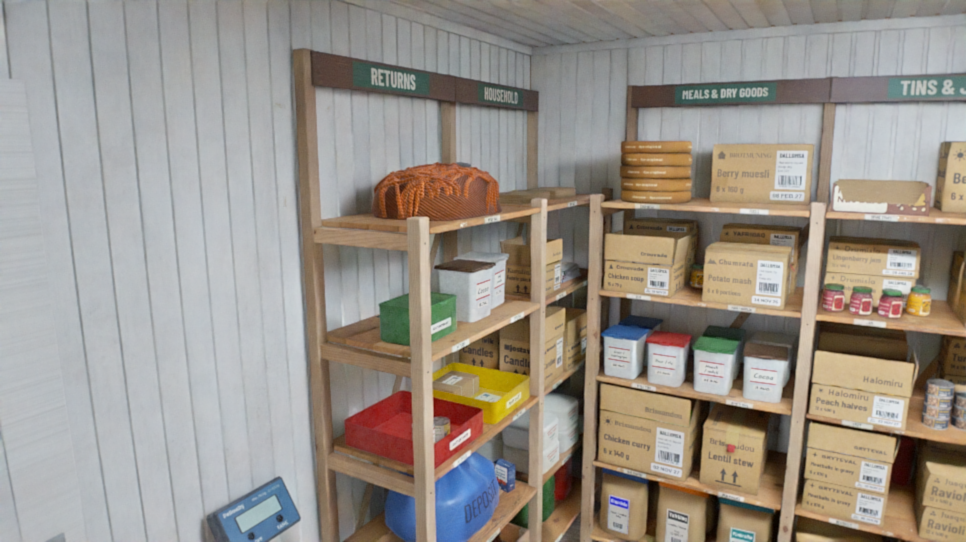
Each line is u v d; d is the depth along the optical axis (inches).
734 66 105.61
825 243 102.86
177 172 60.92
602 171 120.54
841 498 89.73
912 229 96.13
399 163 91.60
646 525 114.07
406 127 91.93
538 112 124.52
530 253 97.46
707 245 112.75
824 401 88.35
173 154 60.36
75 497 49.96
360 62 78.32
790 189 95.71
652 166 96.92
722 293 93.81
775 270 89.46
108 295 56.25
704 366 97.44
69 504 49.55
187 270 62.86
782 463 106.87
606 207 104.27
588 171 121.97
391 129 88.99
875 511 87.62
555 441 107.91
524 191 105.36
